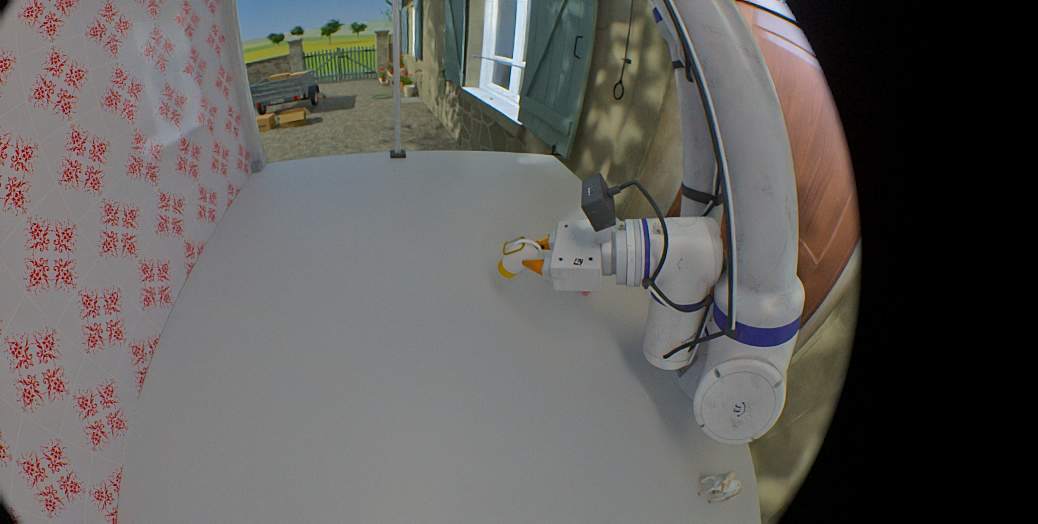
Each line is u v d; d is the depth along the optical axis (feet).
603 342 1.472
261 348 1.527
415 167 3.187
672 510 0.566
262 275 1.968
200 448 1.034
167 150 1.635
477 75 9.047
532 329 1.597
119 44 0.838
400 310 1.741
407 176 3.020
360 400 1.322
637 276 0.955
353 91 21.386
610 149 3.427
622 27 2.280
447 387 1.366
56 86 0.490
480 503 0.912
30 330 0.476
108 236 1.102
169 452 0.970
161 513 0.689
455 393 1.339
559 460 1.007
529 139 5.889
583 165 4.186
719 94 0.391
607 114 3.288
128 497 0.674
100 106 0.873
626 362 1.341
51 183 0.631
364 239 2.245
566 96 3.847
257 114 17.933
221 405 1.238
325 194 2.779
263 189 2.937
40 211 0.576
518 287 1.850
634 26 2.061
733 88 0.320
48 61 0.360
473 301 1.778
